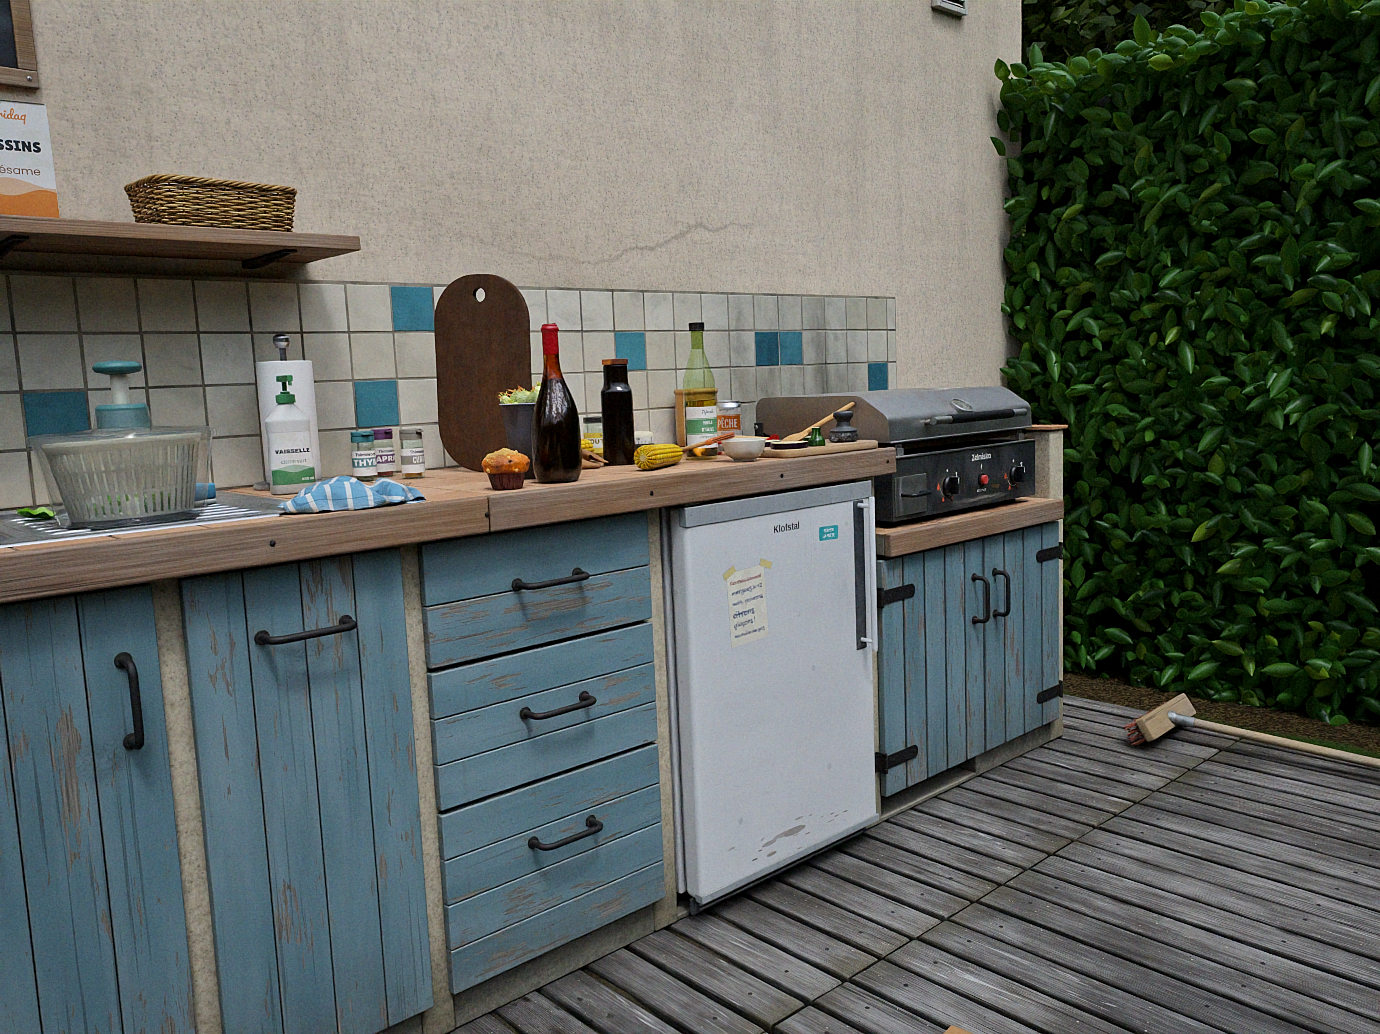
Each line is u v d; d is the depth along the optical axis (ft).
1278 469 10.779
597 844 6.545
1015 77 12.605
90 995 4.719
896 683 8.441
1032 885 7.442
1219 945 6.604
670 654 6.980
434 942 5.916
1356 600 10.401
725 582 6.972
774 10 9.938
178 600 4.918
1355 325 10.330
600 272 8.810
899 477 8.419
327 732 5.357
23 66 6.038
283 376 6.221
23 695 4.475
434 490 6.205
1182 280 11.176
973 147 12.142
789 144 10.180
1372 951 6.476
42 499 6.183
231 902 5.097
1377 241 9.996
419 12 7.624
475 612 5.876
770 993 6.277
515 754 6.108
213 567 4.820
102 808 4.701
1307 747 9.334
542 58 8.318
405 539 5.432
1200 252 10.900
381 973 5.639
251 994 5.190
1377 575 10.431
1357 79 9.983
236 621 5.028
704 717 6.922
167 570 4.693
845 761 7.903
